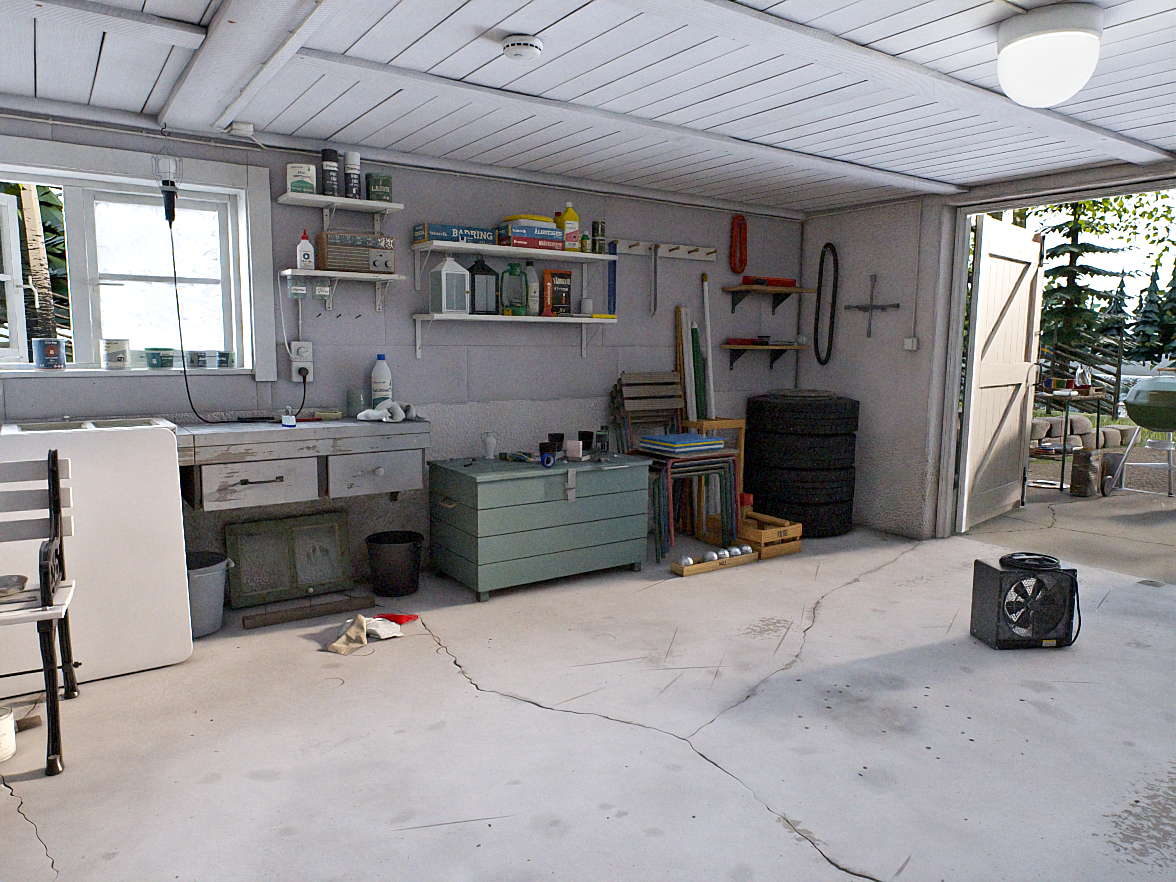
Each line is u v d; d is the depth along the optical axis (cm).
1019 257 481.8
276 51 214.3
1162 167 342.3
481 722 231.0
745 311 482.2
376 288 351.3
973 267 442.1
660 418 434.9
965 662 278.3
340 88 259.3
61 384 289.7
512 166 374.8
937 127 298.2
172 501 270.9
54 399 289.0
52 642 201.3
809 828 182.6
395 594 340.4
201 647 283.9
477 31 209.4
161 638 265.8
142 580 264.1
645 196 425.6
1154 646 294.9
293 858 170.2
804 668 271.6
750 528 409.6
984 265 443.4
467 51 224.1
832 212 484.5
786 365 508.3
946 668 273.0
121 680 256.2
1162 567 399.5
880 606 336.0
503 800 192.2
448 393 377.0
